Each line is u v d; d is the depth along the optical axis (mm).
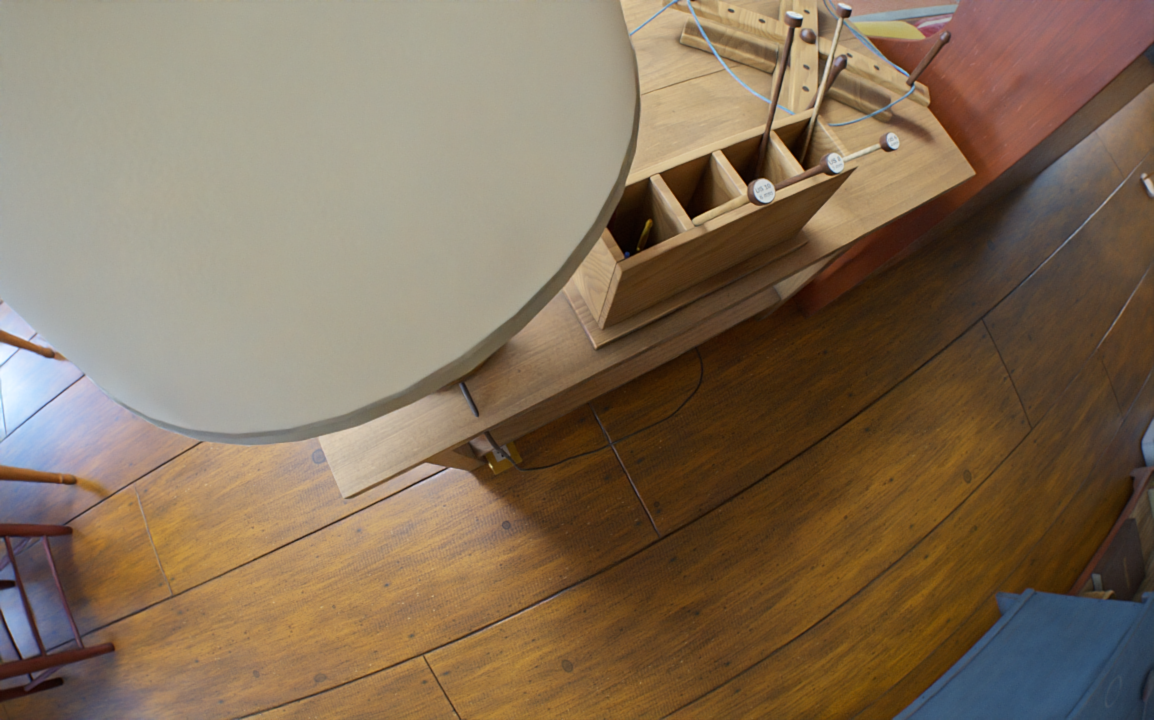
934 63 559
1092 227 1375
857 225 527
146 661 1031
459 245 129
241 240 92
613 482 1167
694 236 355
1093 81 332
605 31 134
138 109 60
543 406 1044
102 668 1013
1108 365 1239
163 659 1037
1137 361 1244
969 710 750
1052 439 1181
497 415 477
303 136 82
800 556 1125
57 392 1200
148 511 1130
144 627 1055
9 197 59
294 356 127
